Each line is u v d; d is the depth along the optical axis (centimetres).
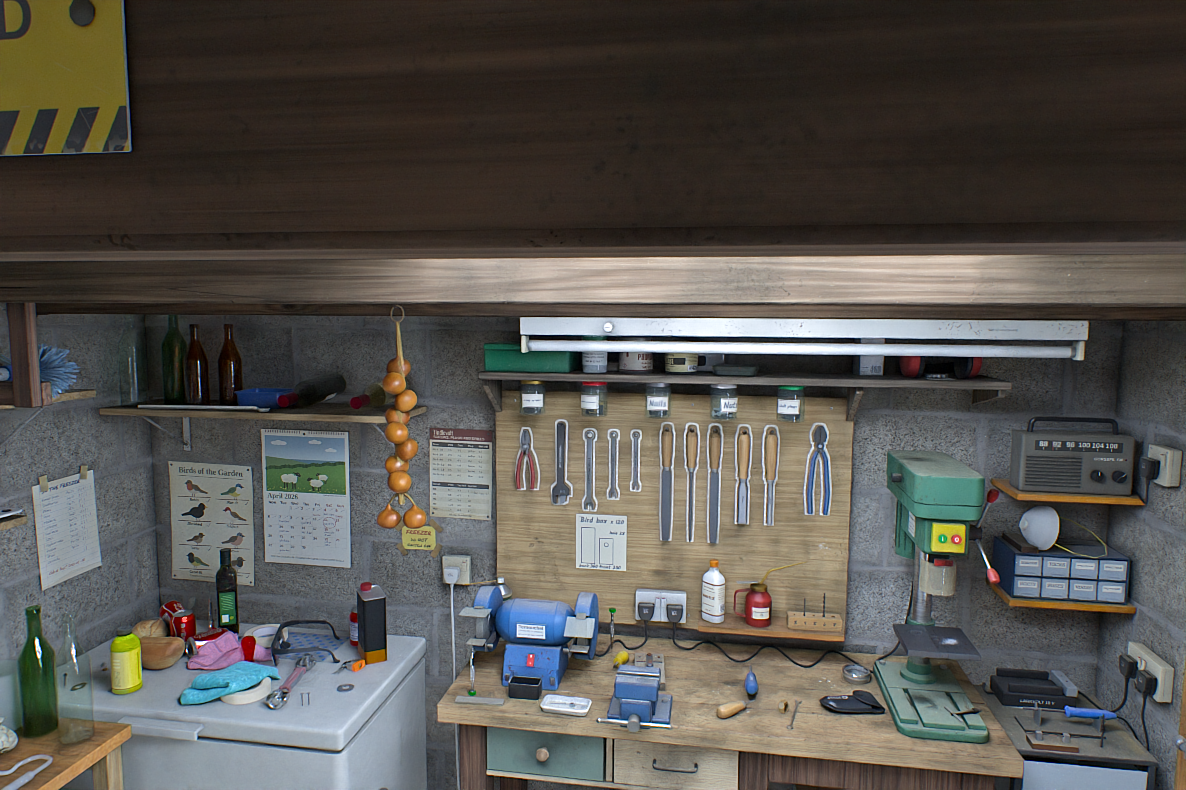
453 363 236.7
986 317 165.9
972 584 217.6
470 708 190.4
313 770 187.9
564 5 18.1
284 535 251.8
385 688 209.7
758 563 221.3
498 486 232.1
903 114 17.1
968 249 19.4
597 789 242.7
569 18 18.1
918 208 17.3
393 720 215.4
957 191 17.1
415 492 243.1
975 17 16.7
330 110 19.3
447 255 22.4
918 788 179.3
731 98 17.7
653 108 18.0
